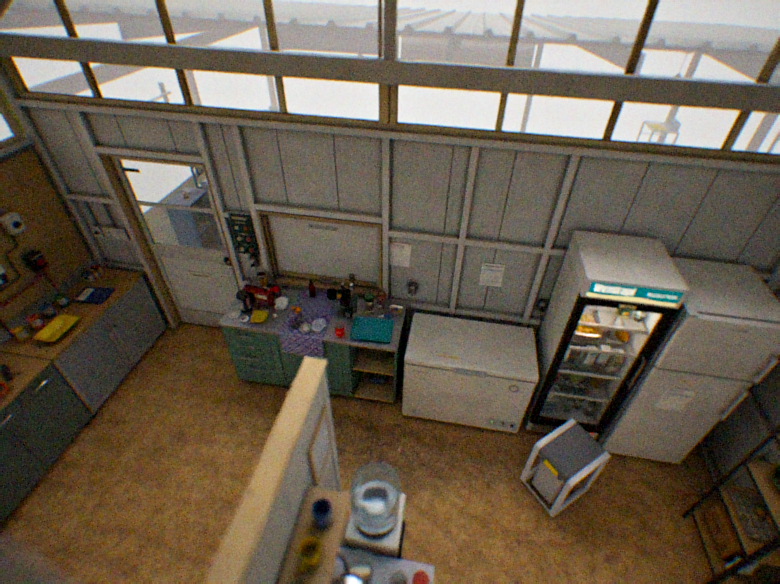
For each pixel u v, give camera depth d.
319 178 3.336
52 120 3.412
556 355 3.196
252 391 4.189
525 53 6.665
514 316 3.862
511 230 3.341
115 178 3.682
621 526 3.305
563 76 2.554
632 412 3.326
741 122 2.598
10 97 3.286
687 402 3.149
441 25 3.184
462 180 3.144
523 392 3.476
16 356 3.350
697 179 2.855
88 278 4.053
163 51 2.862
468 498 3.440
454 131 2.914
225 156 3.354
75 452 3.656
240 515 1.374
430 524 3.280
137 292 4.209
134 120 3.288
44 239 3.683
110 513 3.283
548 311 3.609
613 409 3.464
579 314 2.896
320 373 1.827
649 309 2.771
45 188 3.634
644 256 2.912
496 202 3.210
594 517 3.351
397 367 3.795
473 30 2.824
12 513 3.264
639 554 3.156
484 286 3.742
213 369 4.387
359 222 3.468
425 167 3.129
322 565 1.659
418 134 2.930
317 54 2.727
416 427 3.927
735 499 2.919
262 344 3.765
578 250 2.980
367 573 2.198
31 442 3.275
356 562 2.309
